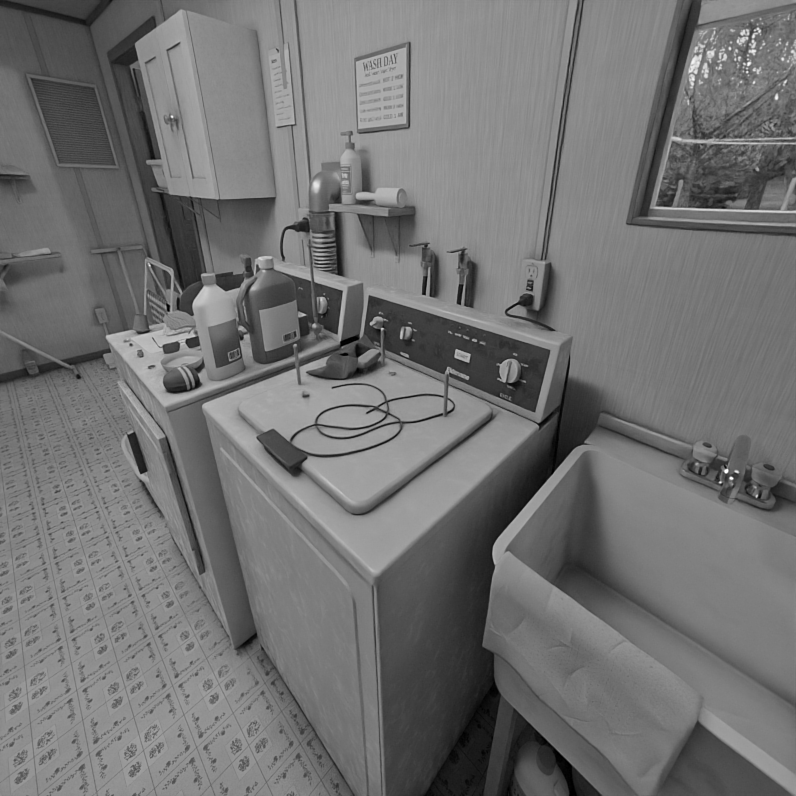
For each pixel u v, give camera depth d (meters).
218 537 1.212
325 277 1.423
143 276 3.751
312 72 1.459
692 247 0.811
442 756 1.093
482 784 1.110
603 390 1.027
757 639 0.808
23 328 3.242
